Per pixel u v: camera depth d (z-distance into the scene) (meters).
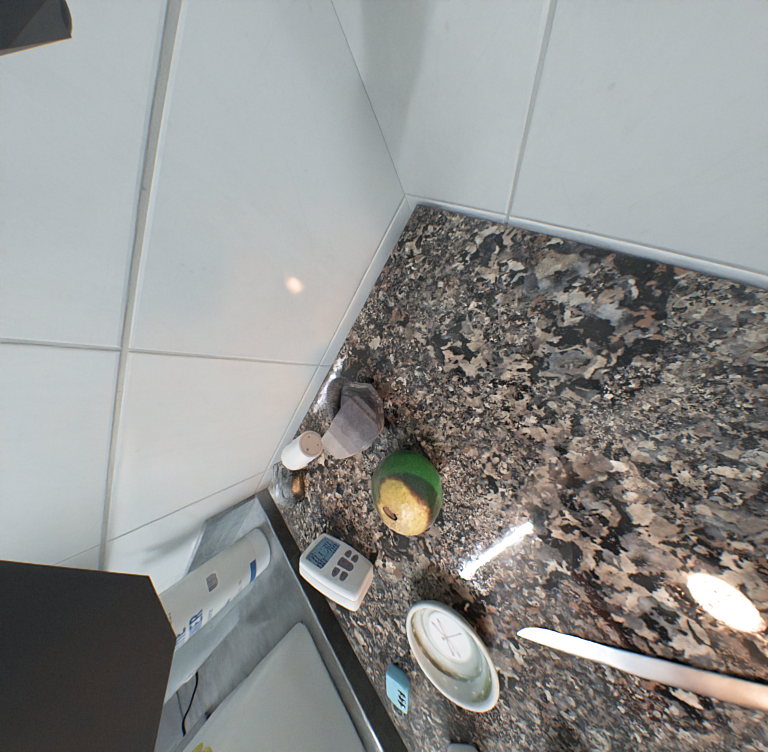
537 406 0.165
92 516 0.188
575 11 0.073
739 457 0.113
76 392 0.130
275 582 0.370
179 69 0.091
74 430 0.141
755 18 0.056
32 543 0.163
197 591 0.287
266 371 0.241
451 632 0.191
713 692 0.113
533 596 0.164
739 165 0.082
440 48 0.104
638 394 0.135
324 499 0.302
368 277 0.274
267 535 0.387
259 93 0.112
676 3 0.061
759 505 0.109
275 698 0.249
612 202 0.122
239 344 0.195
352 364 0.276
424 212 0.222
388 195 0.218
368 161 0.180
